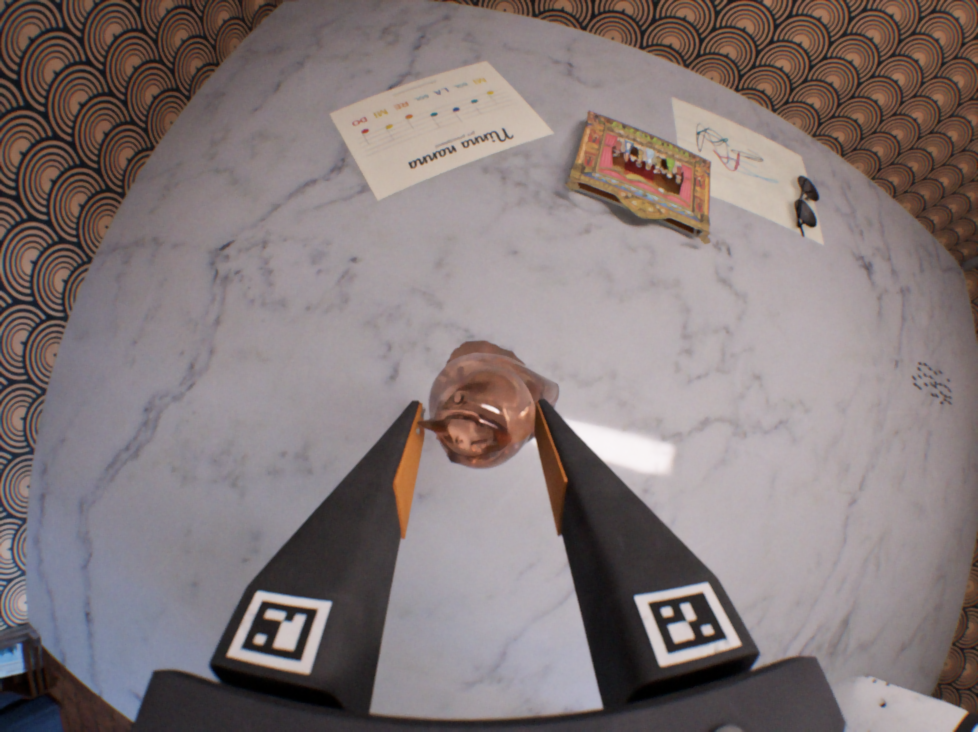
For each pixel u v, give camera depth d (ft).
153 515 1.133
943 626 1.285
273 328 1.342
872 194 1.951
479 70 1.713
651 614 0.219
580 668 1.178
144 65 1.122
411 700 1.098
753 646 0.182
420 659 1.142
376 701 1.083
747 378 1.483
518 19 1.875
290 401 1.294
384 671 1.117
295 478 1.239
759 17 1.378
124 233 1.358
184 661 1.007
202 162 1.472
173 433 1.214
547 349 1.422
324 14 1.782
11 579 0.803
